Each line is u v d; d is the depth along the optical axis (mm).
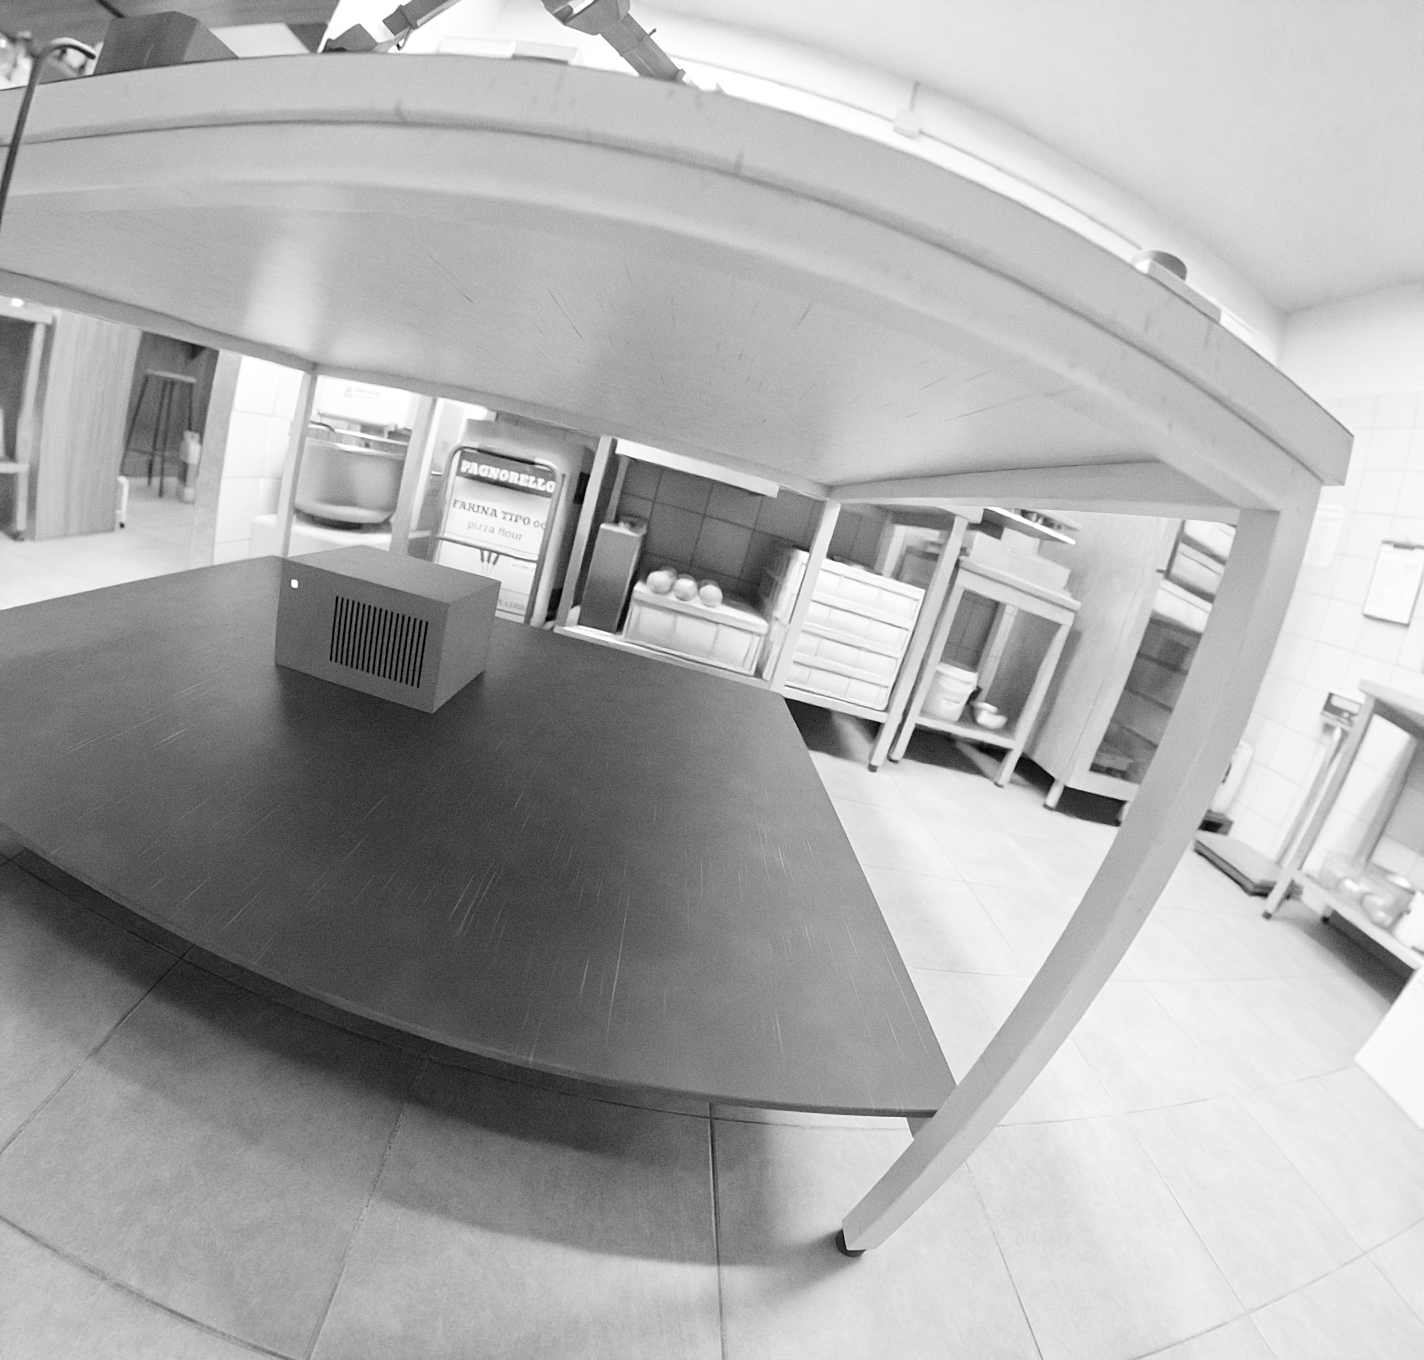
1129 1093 686
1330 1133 567
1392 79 725
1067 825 1839
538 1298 338
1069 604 1857
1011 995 906
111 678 610
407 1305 296
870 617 1733
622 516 2014
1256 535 266
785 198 212
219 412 1354
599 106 191
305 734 687
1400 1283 303
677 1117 570
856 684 1786
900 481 945
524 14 1659
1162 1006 919
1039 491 526
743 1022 471
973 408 437
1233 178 1467
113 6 1026
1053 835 1716
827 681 1781
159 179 189
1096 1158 565
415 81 182
